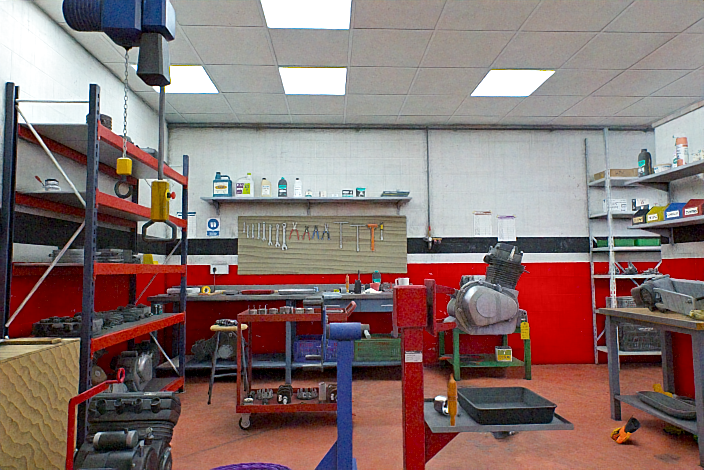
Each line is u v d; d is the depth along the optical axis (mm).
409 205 5281
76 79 3351
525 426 1722
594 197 5392
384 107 4783
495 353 4806
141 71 1880
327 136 5292
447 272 5247
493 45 3475
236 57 3635
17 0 2735
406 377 1862
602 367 5062
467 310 1805
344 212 5239
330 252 5183
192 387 4334
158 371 4883
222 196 4961
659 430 3110
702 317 2571
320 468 1857
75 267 3238
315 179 5250
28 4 2833
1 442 1672
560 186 5382
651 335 4936
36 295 2887
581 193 5388
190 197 5168
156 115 4862
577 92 4427
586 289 5310
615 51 3596
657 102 4722
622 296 5324
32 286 2849
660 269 5368
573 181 5394
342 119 5156
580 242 5346
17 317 2714
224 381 4555
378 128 5275
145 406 1926
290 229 5180
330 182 5256
